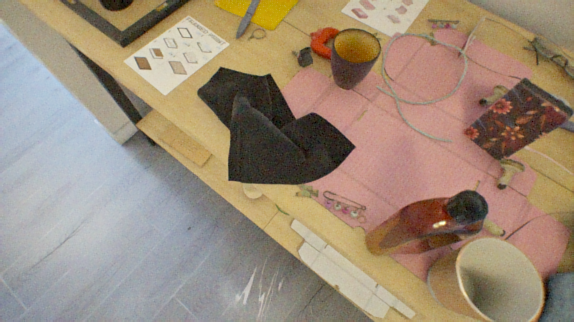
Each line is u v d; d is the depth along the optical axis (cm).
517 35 68.4
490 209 51.1
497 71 63.5
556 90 62.2
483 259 42.6
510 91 44.8
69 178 134.2
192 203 130.8
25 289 115.4
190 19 68.0
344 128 56.9
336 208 49.8
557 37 68.6
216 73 61.3
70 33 65.5
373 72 62.6
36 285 116.1
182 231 125.8
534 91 42.6
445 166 54.2
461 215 28.8
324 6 70.8
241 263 121.2
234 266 120.6
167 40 65.2
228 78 60.8
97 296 115.0
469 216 28.5
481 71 63.4
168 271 119.3
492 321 34.1
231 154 53.7
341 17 69.4
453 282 37.0
